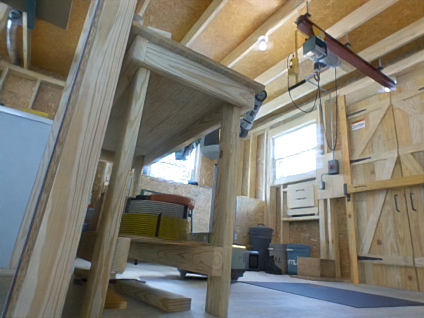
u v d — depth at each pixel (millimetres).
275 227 4388
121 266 760
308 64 3715
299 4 2659
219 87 1064
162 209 990
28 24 1444
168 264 1178
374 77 3134
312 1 2809
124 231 945
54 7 1369
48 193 581
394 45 3057
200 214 3852
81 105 642
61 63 4170
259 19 3079
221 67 1053
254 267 3615
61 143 601
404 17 2894
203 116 1445
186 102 1323
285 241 4059
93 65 680
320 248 3480
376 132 3282
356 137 3484
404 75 3162
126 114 922
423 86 2953
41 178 1420
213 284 943
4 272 1255
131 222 946
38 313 511
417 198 2753
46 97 4240
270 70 3837
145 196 1061
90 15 1781
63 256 553
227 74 1088
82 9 3160
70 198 584
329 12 2915
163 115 1474
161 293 990
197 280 1907
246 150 5586
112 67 706
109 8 742
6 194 1434
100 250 744
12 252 1288
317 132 3995
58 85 4268
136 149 2036
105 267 738
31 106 3977
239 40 3407
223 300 900
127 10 771
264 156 4848
